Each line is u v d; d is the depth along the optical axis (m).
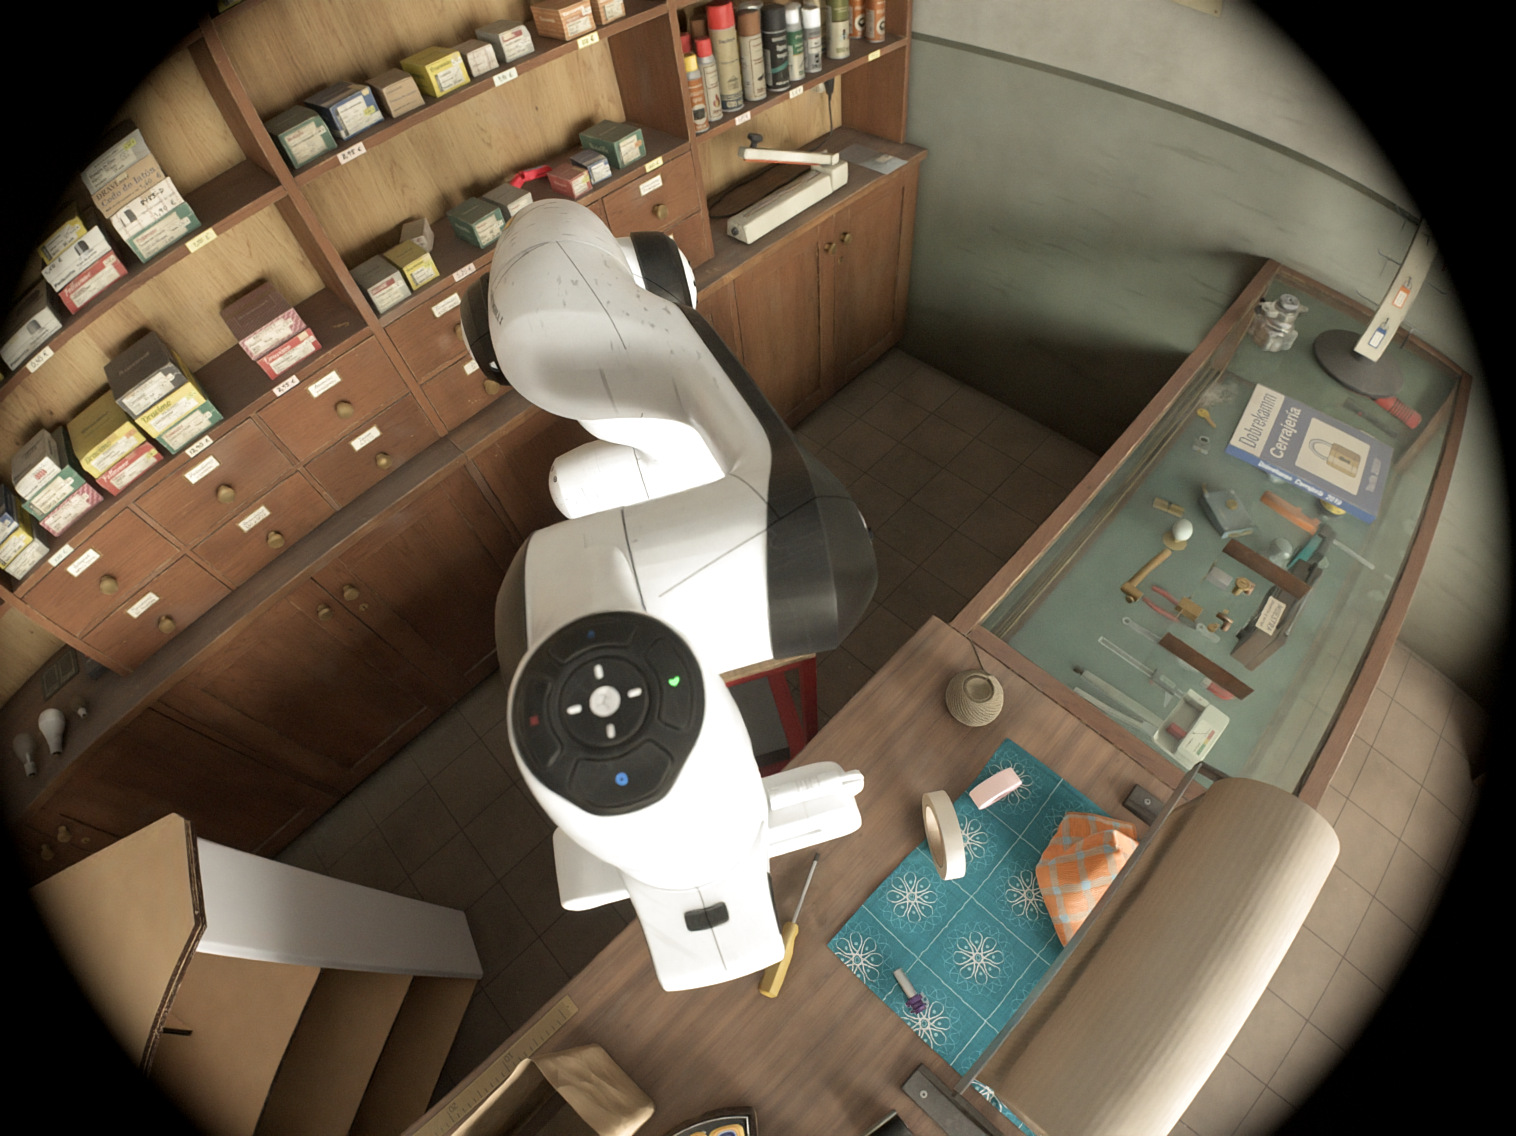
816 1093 0.771
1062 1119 0.492
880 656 2.067
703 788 0.234
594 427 0.789
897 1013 0.808
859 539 0.309
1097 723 0.977
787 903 0.896
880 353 2.666
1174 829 0.711
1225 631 0.994
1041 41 1.580
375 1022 1.351
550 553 0.303
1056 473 2.367
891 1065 0.778
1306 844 0.572
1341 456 1.155
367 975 1.407
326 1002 1.380
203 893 0.922
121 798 1.370
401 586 1.658
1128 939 0.589
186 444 1.166
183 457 1.163
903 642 2.084
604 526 0.311
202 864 0.953
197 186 1.107
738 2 1.661
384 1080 1.557
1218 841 0.605
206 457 1.193
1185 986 0.527
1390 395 1.239
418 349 1.393
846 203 1.949
